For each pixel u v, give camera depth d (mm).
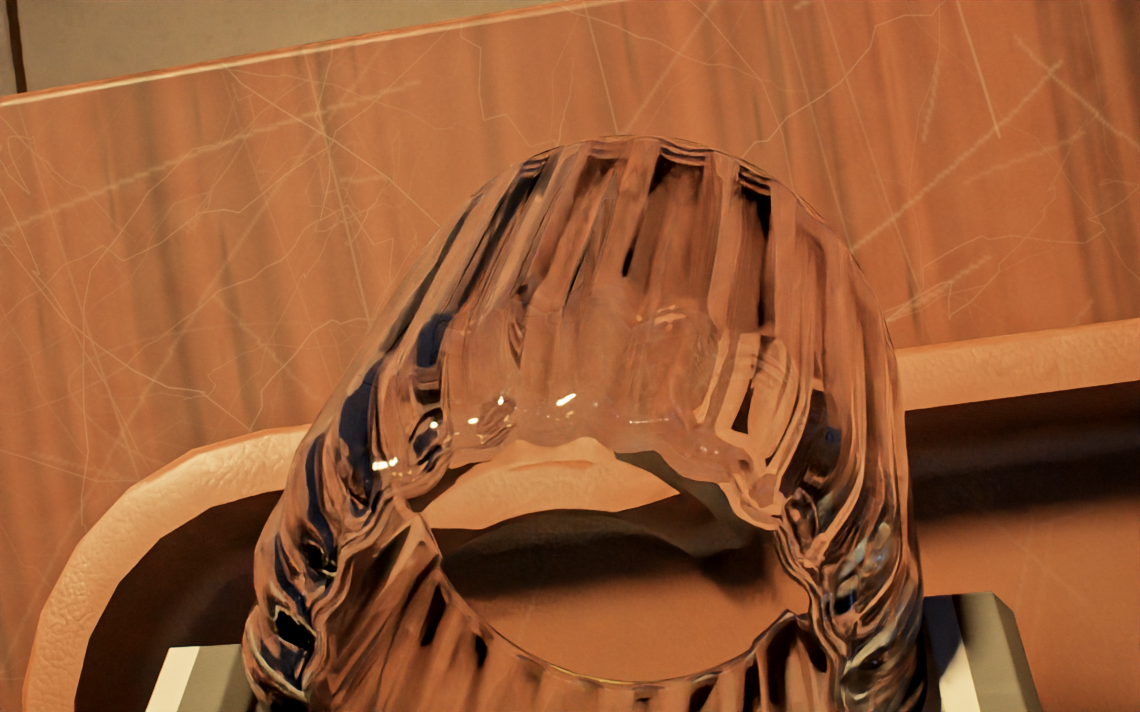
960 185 403
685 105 403
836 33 403
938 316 402
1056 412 389
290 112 405
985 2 403
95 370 405
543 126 404
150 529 382
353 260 404
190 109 405
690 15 404
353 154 404
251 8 1158
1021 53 403
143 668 397
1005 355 380
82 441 405
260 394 404
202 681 253
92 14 1159
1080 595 398
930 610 254
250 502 383
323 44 405
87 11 1159
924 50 403
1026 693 238
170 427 405
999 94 403
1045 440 397
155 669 399
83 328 405
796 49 403
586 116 404
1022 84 402
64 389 405
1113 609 398
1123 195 402
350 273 404
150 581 388
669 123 403
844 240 403
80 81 1159
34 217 405
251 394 404
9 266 405
